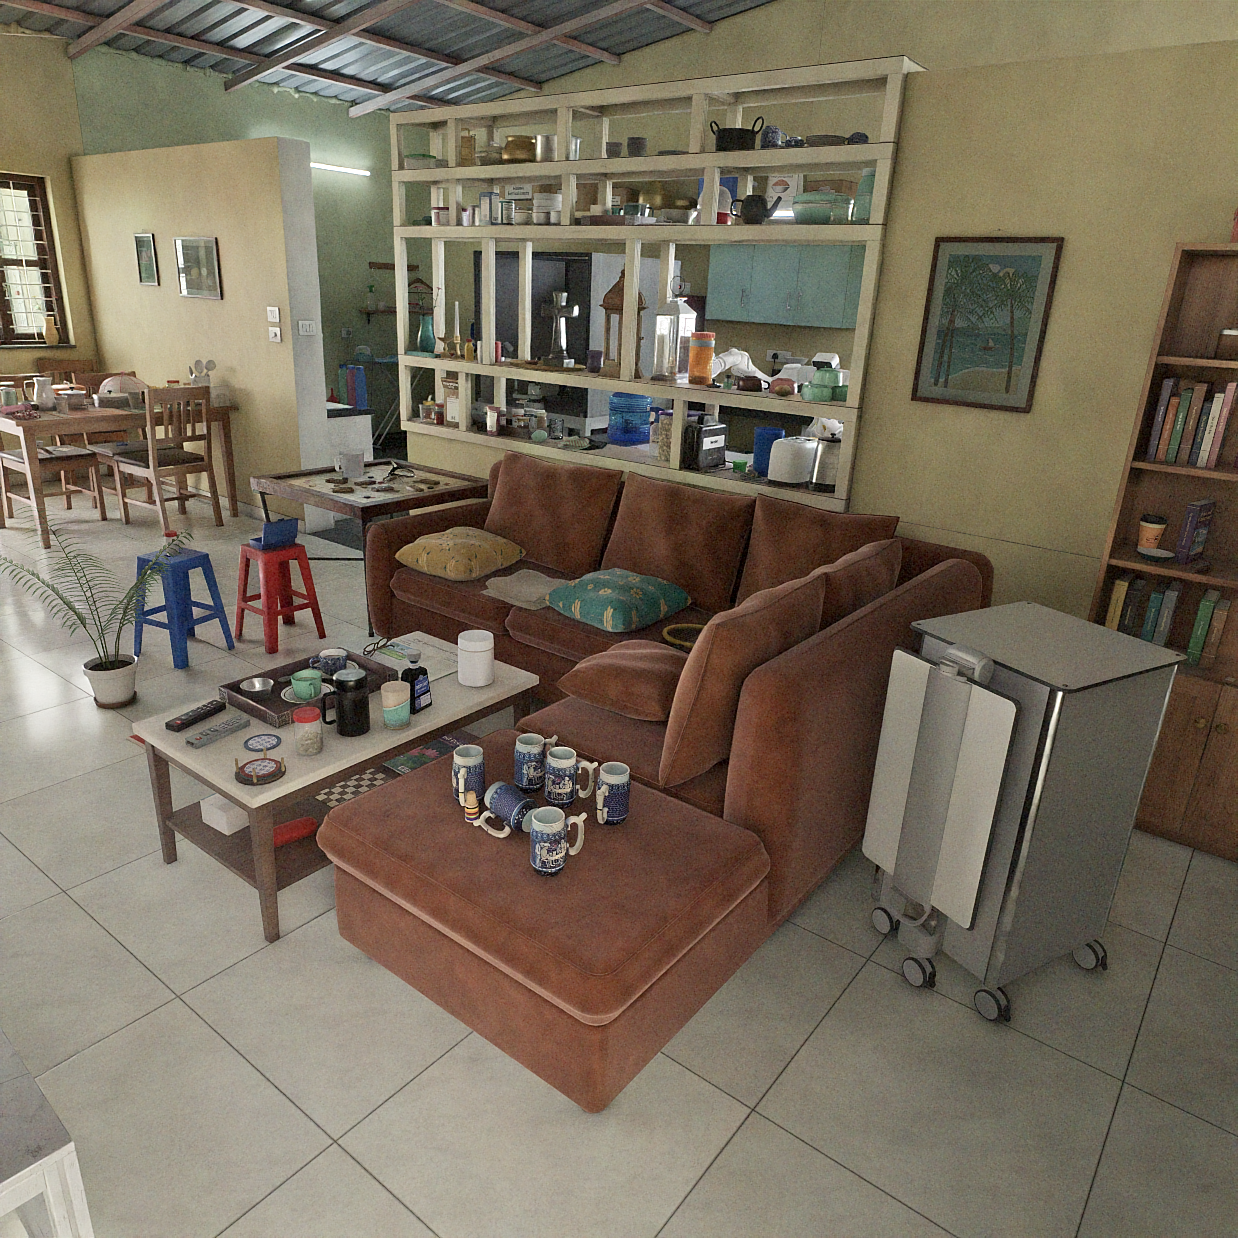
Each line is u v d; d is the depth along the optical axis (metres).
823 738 2.188
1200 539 2.830
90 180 6.589
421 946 2.013
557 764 2.125
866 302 3.335
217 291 5.932
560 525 3.920
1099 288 2.910
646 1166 1.766
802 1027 2.122
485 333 4.530
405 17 6.589
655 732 2.573
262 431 6.021
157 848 2.664
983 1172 1.787
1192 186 2.701
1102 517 3.066
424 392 9.838
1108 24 5.592
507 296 7.000
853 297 6.800
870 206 3.366
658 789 2.332
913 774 2.116
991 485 3.261
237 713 2.540
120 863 2.589
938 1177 1.772
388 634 4.092
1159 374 2.750
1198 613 2.783
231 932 2.339
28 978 2.157
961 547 3.381
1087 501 3.082
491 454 4.767
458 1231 1.628
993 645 2.082
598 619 3.265
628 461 4.181
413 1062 1.976
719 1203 1.701
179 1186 1.684
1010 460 3.201
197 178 5.774
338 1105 1.865
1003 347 3.119
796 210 3.492
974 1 5.998
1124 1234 1.680
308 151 5.372
